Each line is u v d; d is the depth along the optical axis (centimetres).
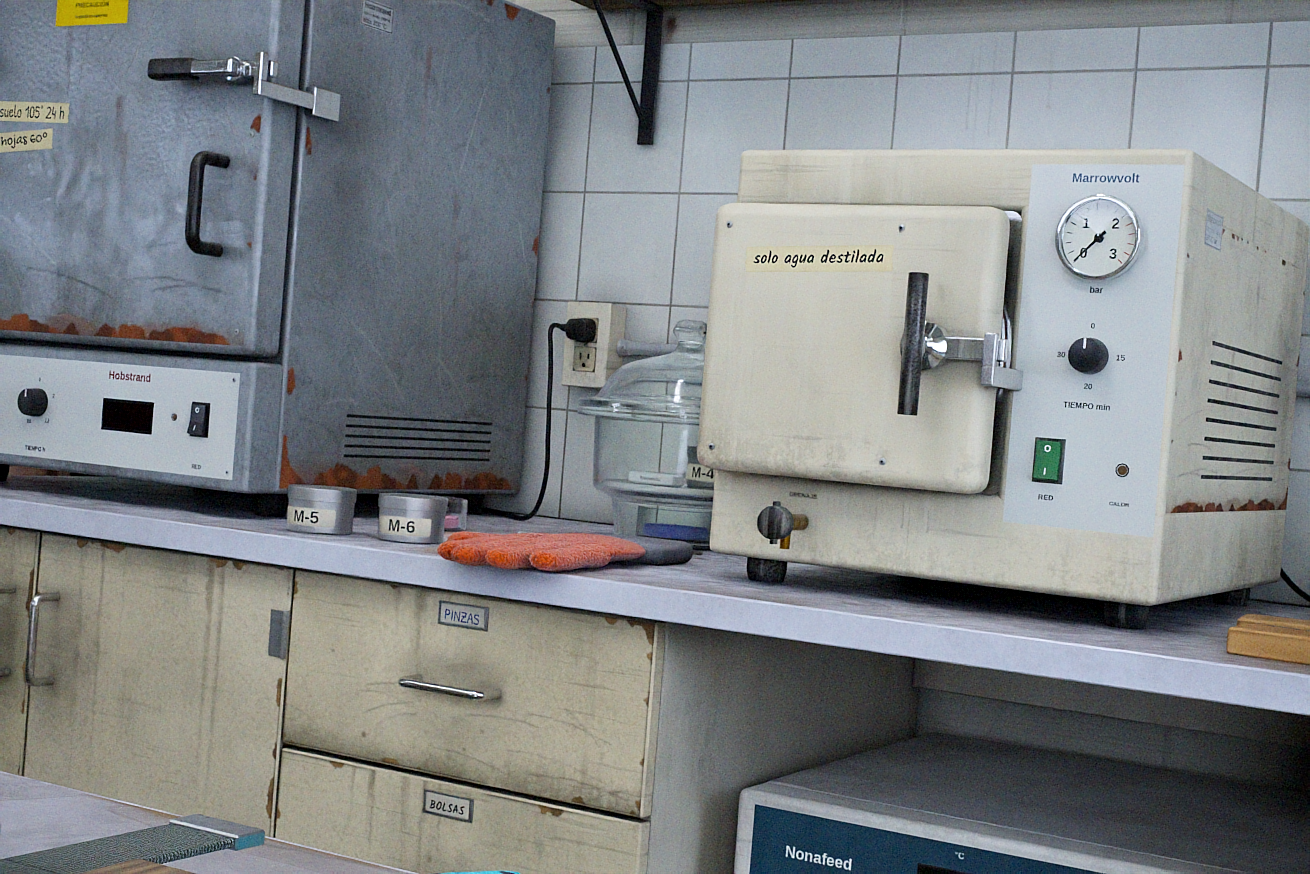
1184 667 144.0
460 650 181.4
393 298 227.0
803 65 238.2
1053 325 164.1
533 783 176.7
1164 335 159.1
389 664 185.8
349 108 217.2
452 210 235.9
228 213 208.2
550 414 238.8
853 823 169.3
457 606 181.5
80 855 49.5
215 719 197.4
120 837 51.7
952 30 228.7
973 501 167.4
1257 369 185.3
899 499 171.1
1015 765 199.5
